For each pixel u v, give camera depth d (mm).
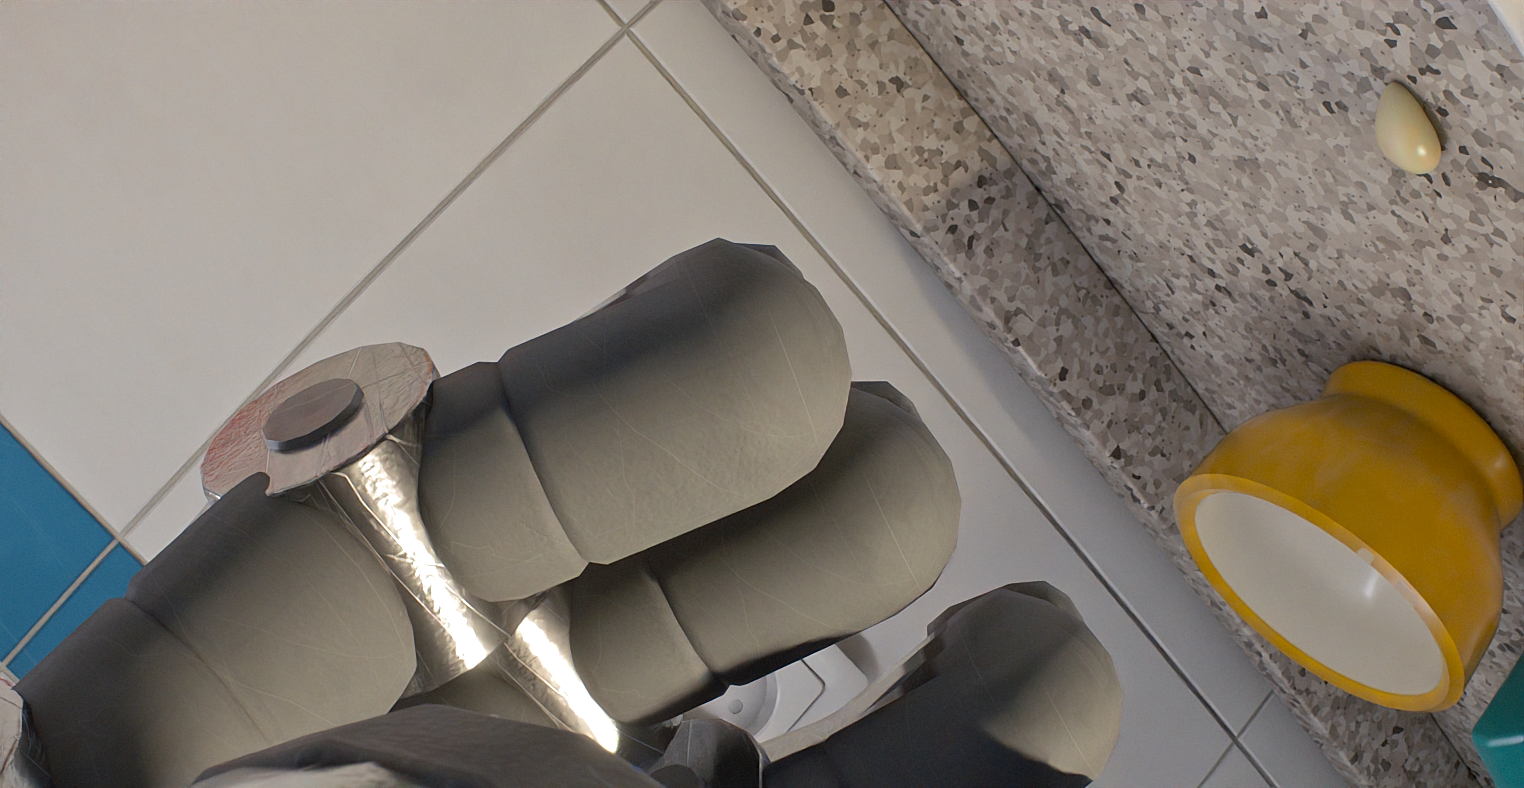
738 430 97
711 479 99
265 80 565
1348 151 504
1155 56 541
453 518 97
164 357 557
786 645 113
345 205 579
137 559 557
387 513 96
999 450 683
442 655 101
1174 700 724
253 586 91
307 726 92
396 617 96
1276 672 727
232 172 563
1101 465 694
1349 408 559
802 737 121
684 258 102
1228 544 623
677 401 97
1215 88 530
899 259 662
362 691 95
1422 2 428
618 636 112
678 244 627
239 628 89
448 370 596
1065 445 695
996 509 684
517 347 100
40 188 537
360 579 94
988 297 659
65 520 545
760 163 638
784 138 641
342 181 578
